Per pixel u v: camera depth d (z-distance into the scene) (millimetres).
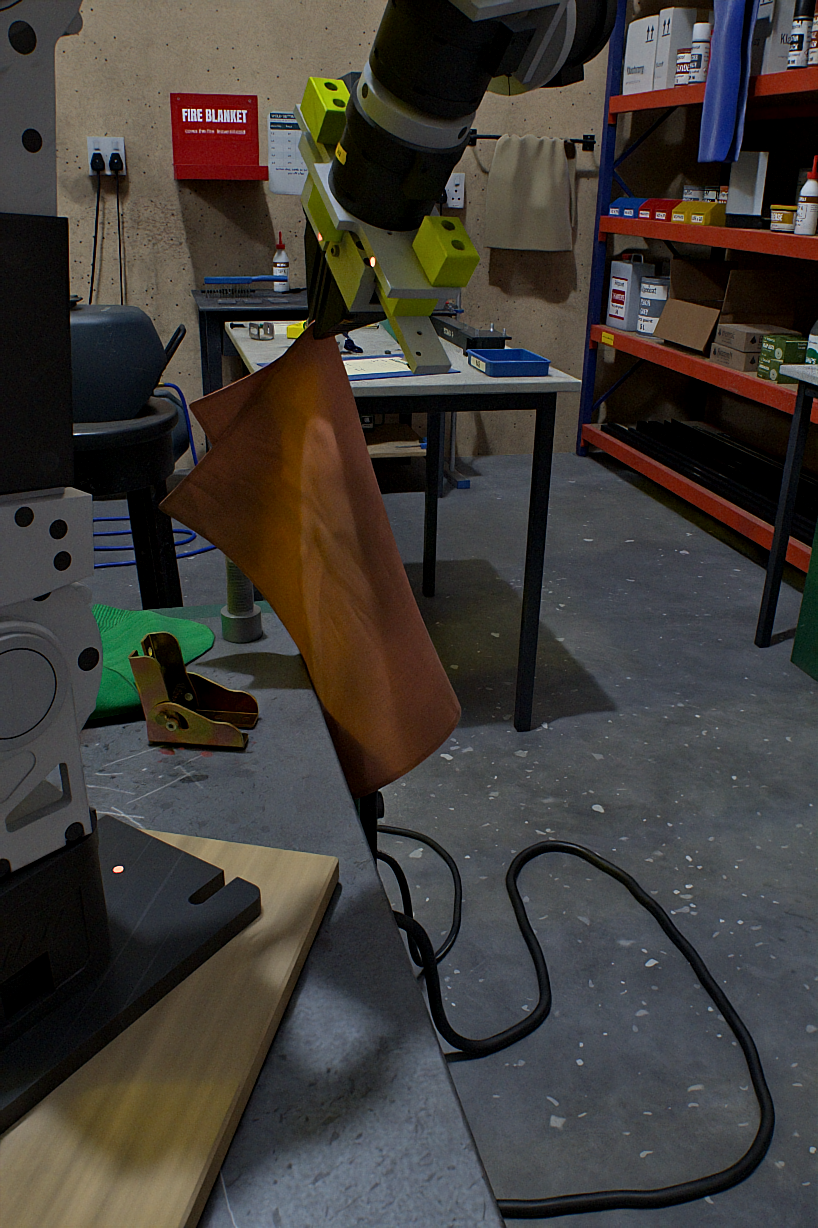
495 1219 330
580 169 4042
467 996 1491
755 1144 1239
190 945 412
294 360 601
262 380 615
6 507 308
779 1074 1363
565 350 4340
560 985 1516
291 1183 341
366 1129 362
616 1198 1170
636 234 3767
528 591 2081
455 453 4403
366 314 539
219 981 407
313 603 644
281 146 3727
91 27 3411
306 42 3604
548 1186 1201
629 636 2704
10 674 322
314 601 642
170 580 1801
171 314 3872
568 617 2812
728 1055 1394
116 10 3410
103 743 607
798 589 3055
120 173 3589
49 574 327
